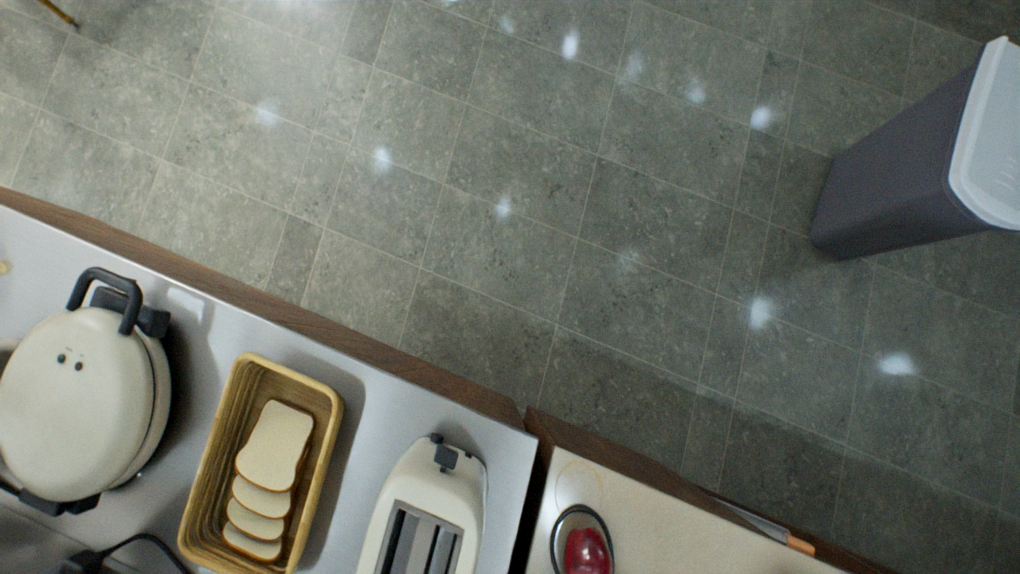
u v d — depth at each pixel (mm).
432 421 755
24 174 1765
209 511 712
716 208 1711
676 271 1685
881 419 1613
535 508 851
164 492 748
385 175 1744
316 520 739
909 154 1314
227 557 686
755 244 1693
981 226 1172
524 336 1665
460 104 1774
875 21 1790
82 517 745
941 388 1623
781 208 1707
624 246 1699
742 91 1764
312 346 773
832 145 1733
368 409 759
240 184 1748
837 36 1785
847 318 1656
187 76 1804
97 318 688
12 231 804
